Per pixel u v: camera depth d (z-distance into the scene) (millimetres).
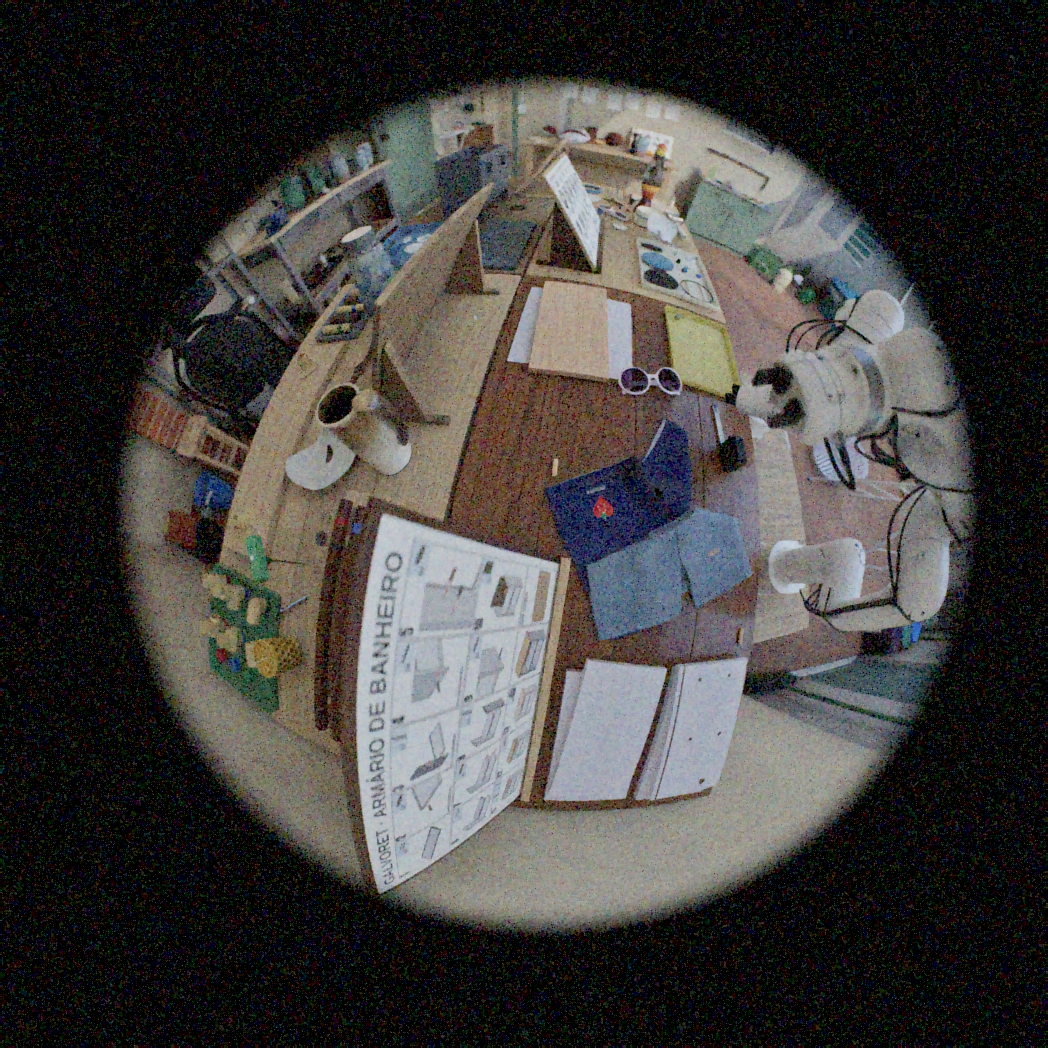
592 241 609
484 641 271
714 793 349
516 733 322
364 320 542
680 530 435
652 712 366
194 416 831
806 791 249
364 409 296
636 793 339
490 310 571
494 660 285
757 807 264
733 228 1821
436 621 216
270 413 459
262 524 400
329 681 360
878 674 781
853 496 1459
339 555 396
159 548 679
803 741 447
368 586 163
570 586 439
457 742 223
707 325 611
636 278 644
